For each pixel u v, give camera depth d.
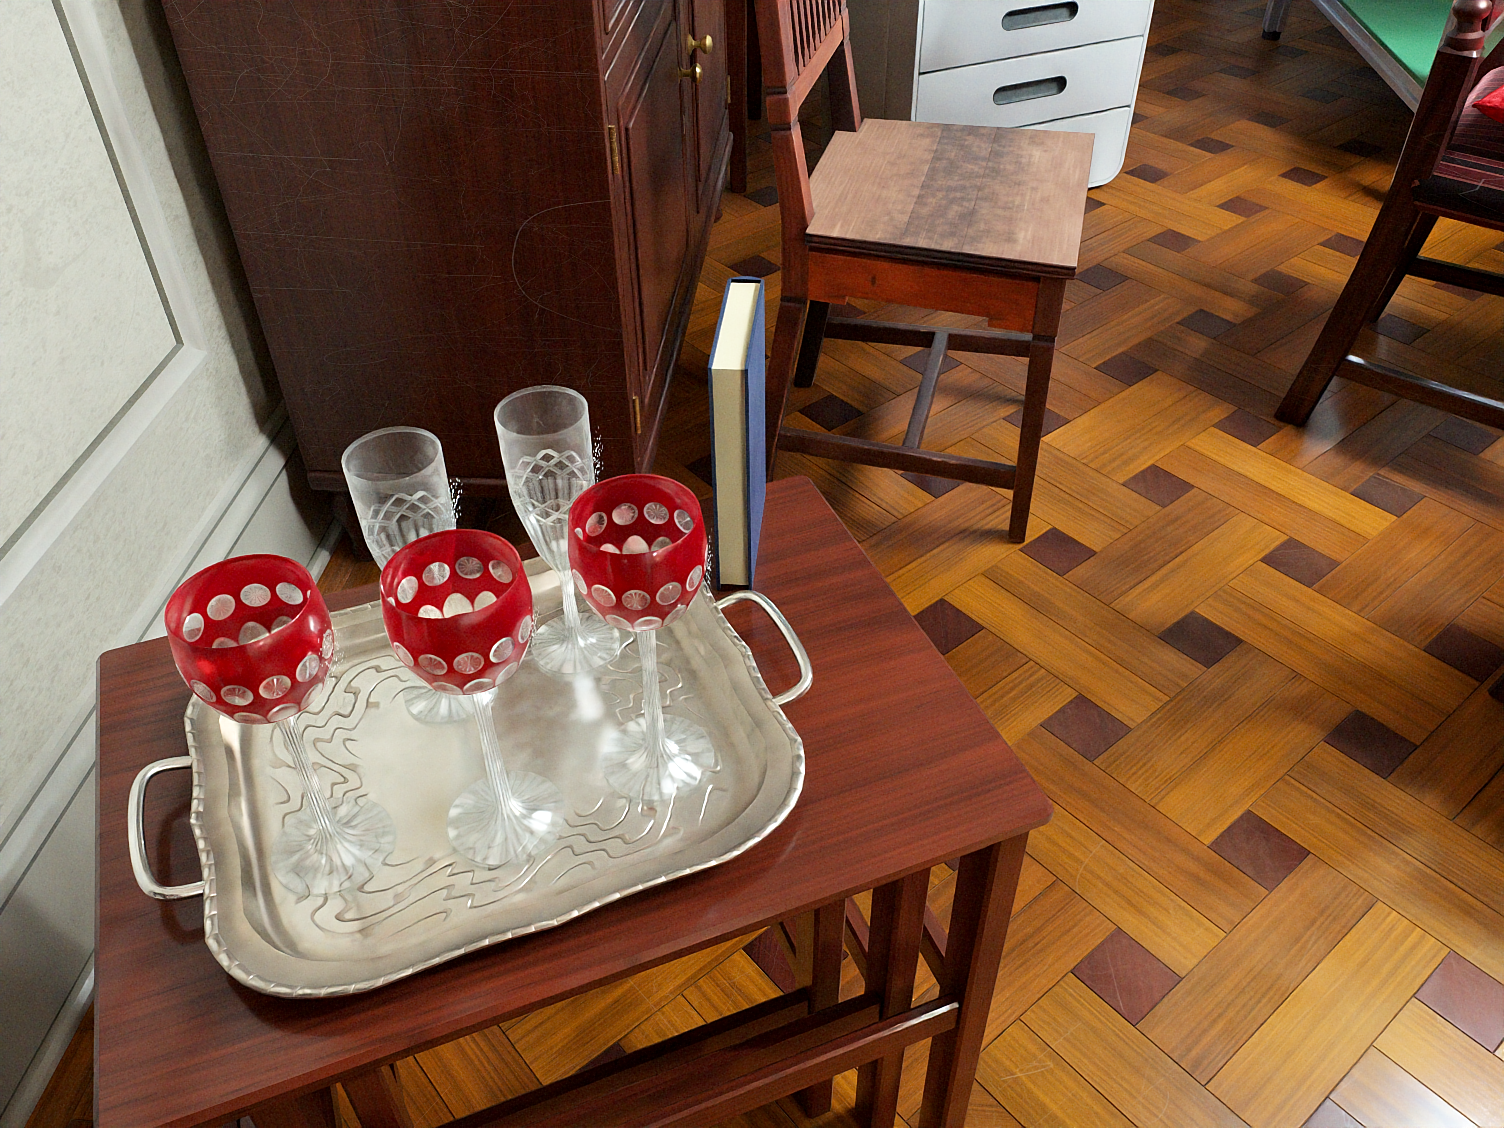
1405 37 2.581
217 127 1.281
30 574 1.100
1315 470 1.825
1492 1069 1.125
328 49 1.218
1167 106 2.943
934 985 1.196
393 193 1.311
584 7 1.170
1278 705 1.469
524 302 1.384
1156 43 3.289
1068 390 2.000
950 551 1.695
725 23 2.258
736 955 1.224
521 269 1.357
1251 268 2.312
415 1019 0.648
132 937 0.688
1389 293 2.101
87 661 1.215
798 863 0.719
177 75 1.327
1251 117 2.882
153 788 0.769
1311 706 1.467
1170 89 3.028
